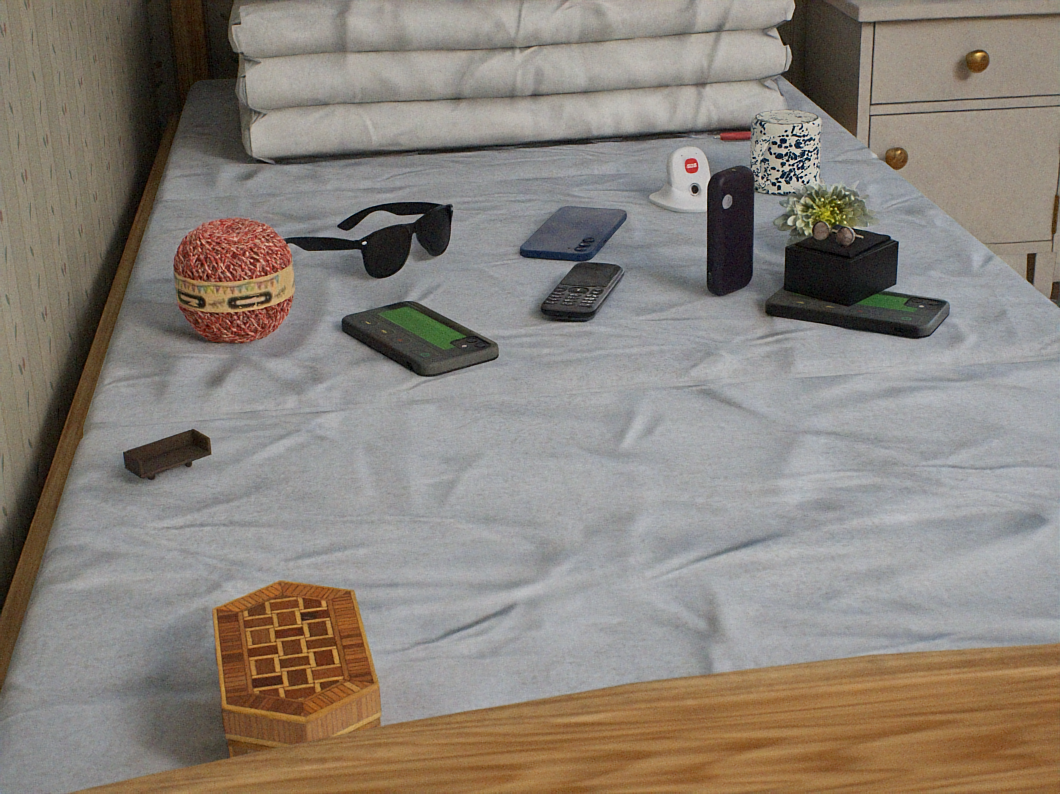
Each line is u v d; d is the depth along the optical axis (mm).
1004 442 1280
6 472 1363
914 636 1028
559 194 1928
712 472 1247
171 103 2657
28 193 1539
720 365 1440
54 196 1674
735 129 2182
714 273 1580
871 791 732
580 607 1072
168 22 2608
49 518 1350
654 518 1179
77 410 1552
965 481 1221
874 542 1139
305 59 2050
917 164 2504
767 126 1883
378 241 1653
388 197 1936
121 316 1607
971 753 731
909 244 1729
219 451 1303
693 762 715
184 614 1074
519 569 1118
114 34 2202
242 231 1494
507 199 1916
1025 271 2926
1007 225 2559
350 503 1216
